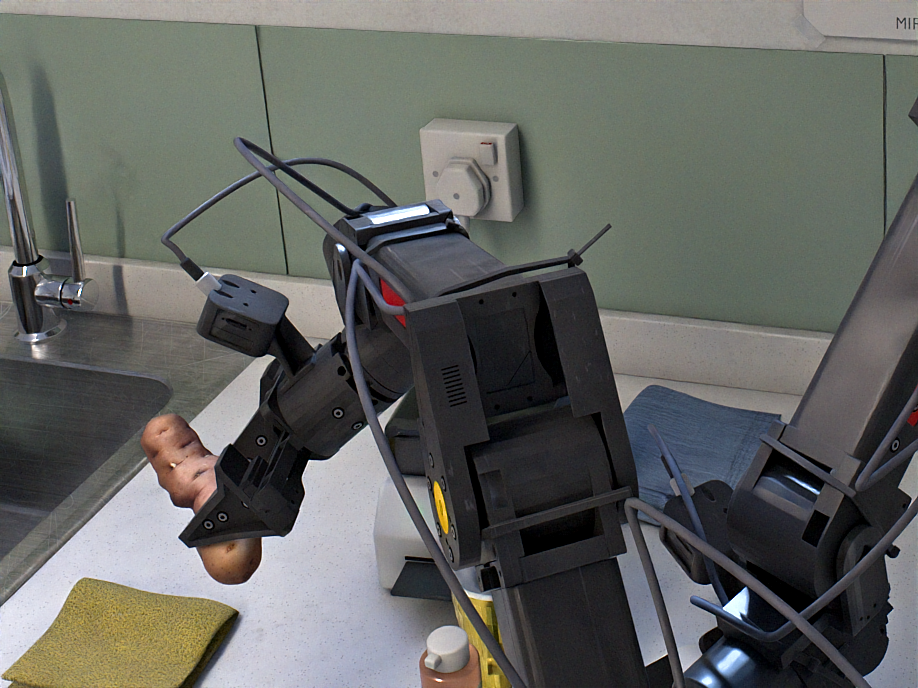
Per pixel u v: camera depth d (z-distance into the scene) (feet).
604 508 2.247
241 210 5.117
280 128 4.968
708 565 2.737
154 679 3.524
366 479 4.327
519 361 2.363
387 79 4.783
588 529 2.280
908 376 2.622
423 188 4.860
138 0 5.013
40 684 3.535
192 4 4.950
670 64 4.460
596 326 2.335
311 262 5.088
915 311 2.658
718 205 4.546
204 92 5.022
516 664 2.223
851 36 4.256
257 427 3.439
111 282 5.337
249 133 5.013
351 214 3.277
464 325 2.284
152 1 4.996
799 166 4.425
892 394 2.609
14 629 3.805
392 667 3.593
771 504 2.600
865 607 2.596
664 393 4.571
